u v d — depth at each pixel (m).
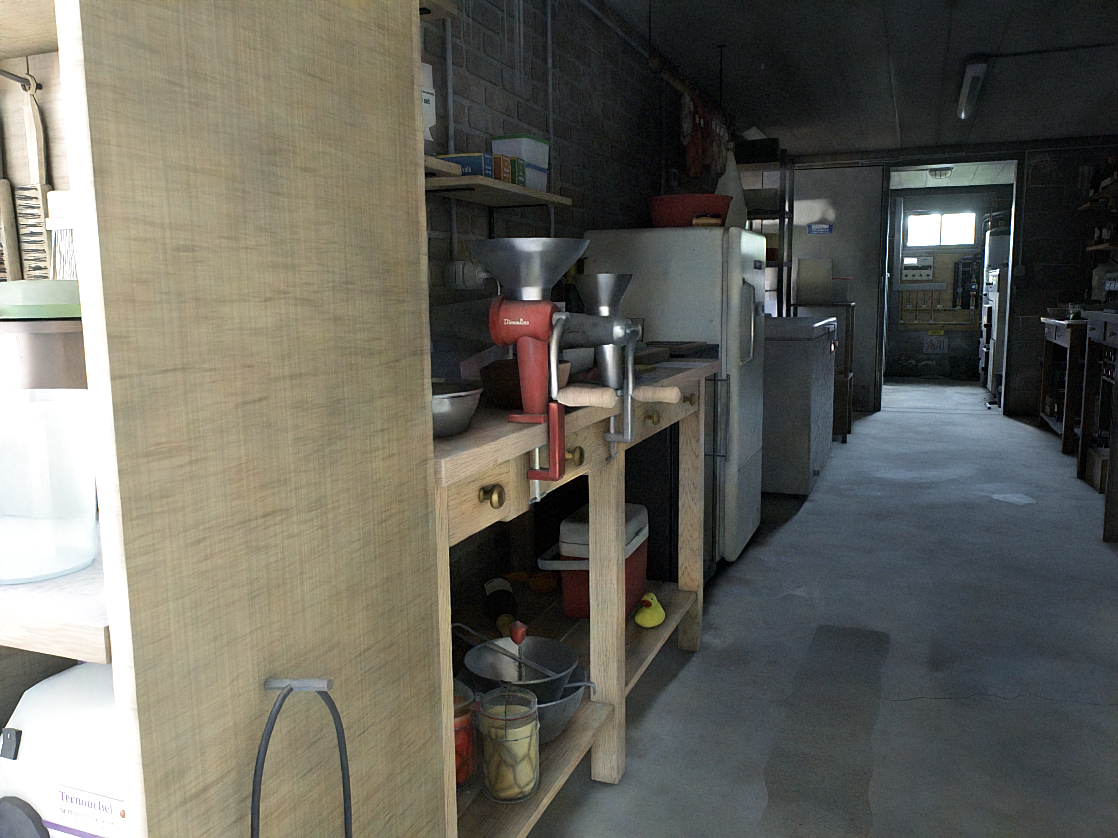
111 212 0.603
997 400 7.691
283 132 0.762
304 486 0.808
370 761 0.927
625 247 3.163
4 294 0.896
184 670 0.682
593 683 1.706
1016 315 7.126
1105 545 3.582
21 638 0.671
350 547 0.878
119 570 0.629
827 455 5.254
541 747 1.691
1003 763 1.955
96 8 0.586
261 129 0.737
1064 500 4.341
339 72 0.831
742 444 3.200
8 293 0.897
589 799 1.836
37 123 1.136
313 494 0.820
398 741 0.977
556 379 1.261
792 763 1.965
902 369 10.489
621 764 1.910
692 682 2.378
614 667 1.853
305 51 0.785
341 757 0.821
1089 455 4.702
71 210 1.088
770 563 3.399
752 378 3.341
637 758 1.995
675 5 3.542
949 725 2.128
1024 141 6.941
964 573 3.254
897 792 1.848
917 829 1.721
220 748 0.721
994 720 2.149
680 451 2.515
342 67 0.835
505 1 2.669
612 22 3.576
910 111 5.754
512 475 1.355
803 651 2.572
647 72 4.058
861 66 4.556
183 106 0.658
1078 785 1.866
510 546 2.757
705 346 2.914
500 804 1.505
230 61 0.701
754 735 2.091
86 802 0.923
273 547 0.772
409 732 0.999
